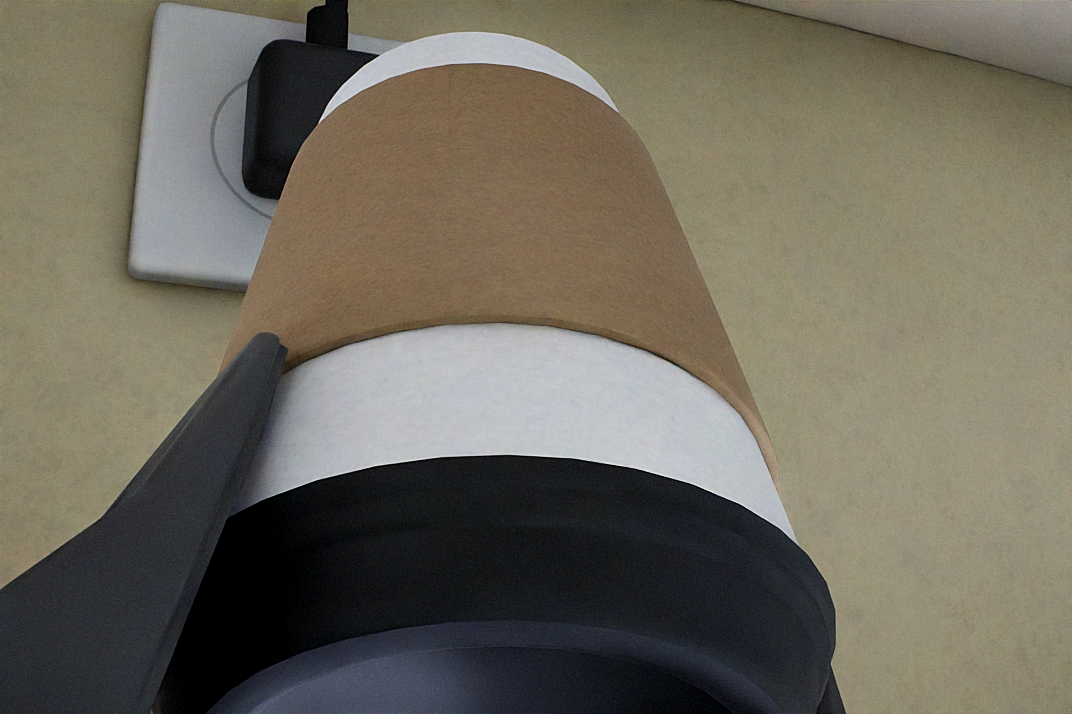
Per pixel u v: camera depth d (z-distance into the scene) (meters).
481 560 0.109
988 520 0.410
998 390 0.432
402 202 0.147
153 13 0.368
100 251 0.337
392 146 0.158
